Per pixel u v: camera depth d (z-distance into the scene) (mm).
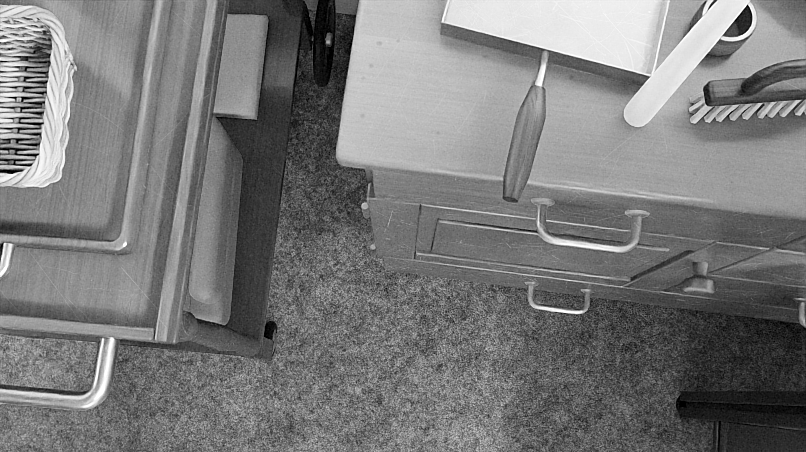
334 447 1417
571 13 673
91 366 1441
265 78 1337
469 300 1469
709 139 654
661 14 665
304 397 1433
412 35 669
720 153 652
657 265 1006
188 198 759
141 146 760
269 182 1303
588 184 646
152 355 1445
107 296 766
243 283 1271
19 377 1436
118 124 791
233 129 1320
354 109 657
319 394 1434
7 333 1254
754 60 667
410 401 1433
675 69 545
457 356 1449
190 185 762
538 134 603
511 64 665
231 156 1200
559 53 643
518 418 1429
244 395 1433
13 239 740
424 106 658
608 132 654
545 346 1454
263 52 1335
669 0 655
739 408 1190
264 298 1267
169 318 736
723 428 1214
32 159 779
